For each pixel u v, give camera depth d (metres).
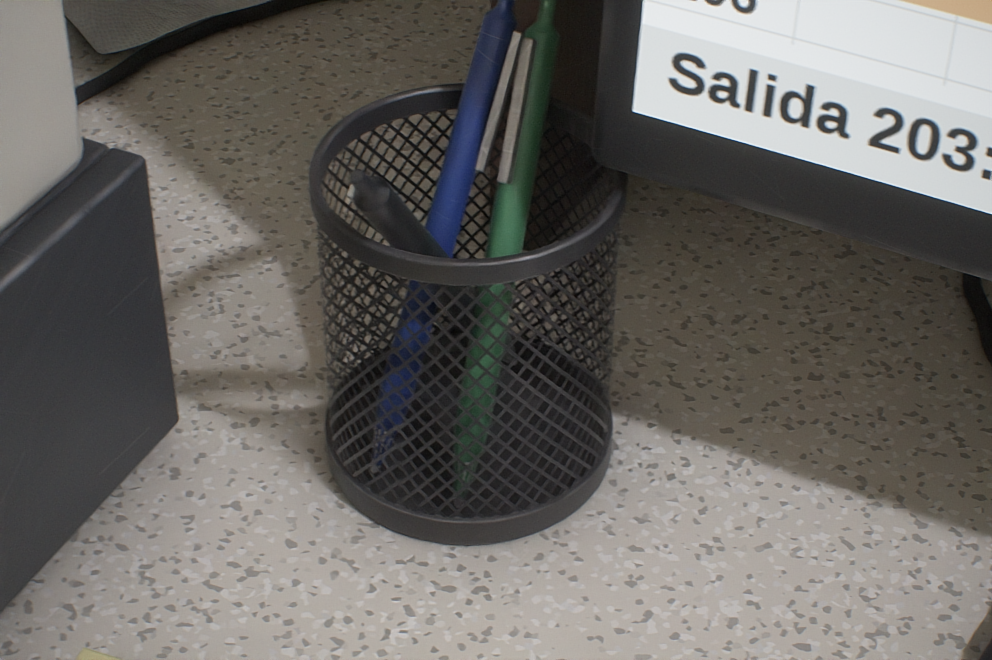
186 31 0.737
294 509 0.551
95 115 0.703
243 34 0.746
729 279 0.632
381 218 0.473
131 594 0.525
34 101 0.473
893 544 0.541
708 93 0.469
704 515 0.550
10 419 0.487
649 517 0.549
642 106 0.480
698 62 0.466
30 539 0.512
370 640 0.514
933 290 0.628
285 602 0.524
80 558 0.535
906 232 0.464
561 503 0.542
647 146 0.486
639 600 0.525
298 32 0.747
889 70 0.445
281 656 0.509
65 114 0.487
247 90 0.716
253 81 0.721
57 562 0.534
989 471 0.564
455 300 0.486
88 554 0.536
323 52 0.736
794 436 0.575
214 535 0.543
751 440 0.574
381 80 0.721
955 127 0.444
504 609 0.523
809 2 0.445
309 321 0.614
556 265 0.485
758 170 0.475
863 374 0.596
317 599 0.525
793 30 0.451
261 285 0.628
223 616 0.520
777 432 0.576
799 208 0.475
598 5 0.622
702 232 0.651
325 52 0.736
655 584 0.530
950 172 0.450
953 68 0.437
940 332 0.612
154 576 0.530
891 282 0.631
